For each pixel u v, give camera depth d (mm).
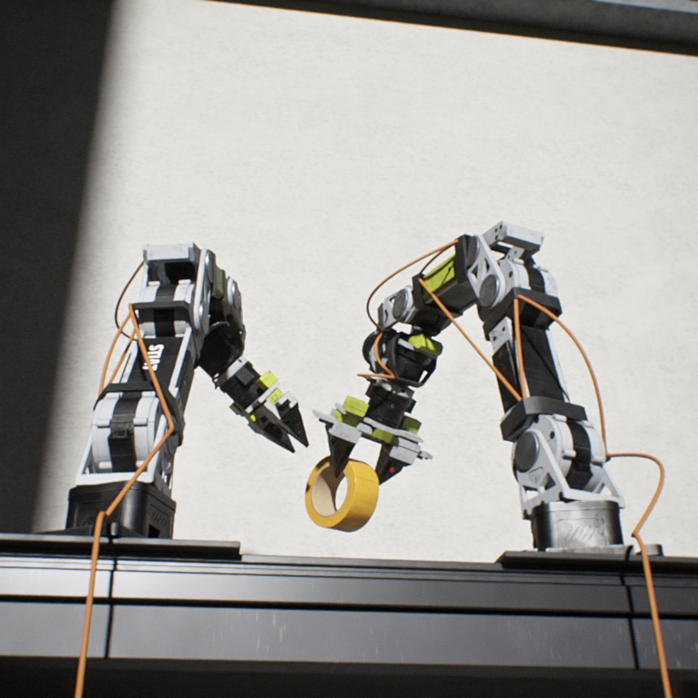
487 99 2591
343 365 2129
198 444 1988
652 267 2395
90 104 2379
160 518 913
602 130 2599
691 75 2759
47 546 805
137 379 1053
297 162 2388
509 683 1157
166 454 958
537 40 2733
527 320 1137
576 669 814
